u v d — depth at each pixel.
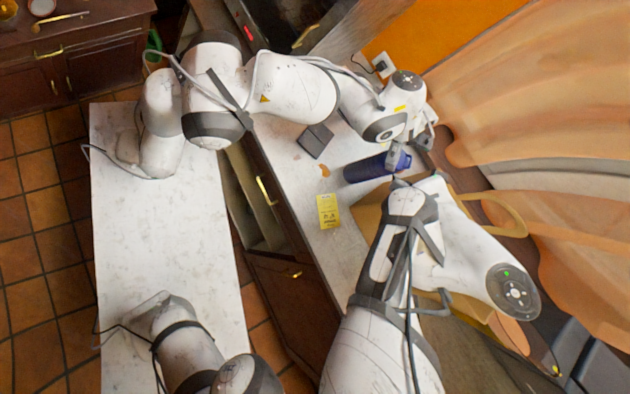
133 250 0.911
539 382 0.657
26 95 1.485
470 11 0.813
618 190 0.689
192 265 0.903
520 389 0.696
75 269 1.328
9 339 1.117
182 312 0.571
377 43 1.178
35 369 1.079
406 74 0.631
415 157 1.013
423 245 0.438
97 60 1.461
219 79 0.531
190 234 0.961
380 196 0.822
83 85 1.628
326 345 0.851
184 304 0.794
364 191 0.930
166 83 0.602
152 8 1.268
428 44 0.969
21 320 1.160
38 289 1.245
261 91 0.506
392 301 0.346
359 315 0.356
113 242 0.917
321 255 0.805
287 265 1.003
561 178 0.754
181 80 0.571
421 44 0.995
